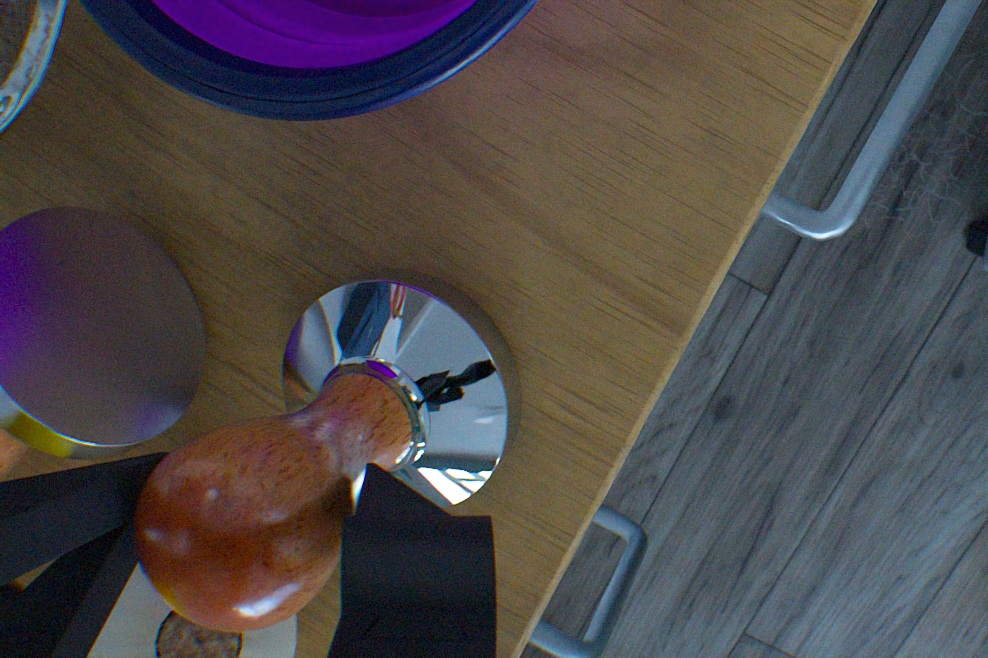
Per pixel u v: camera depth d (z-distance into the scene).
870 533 1.097
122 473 0.156
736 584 1.113
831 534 1.099
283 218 0.234
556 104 0.228
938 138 1.031
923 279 1.053
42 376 0.191
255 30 0.198
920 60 0.341
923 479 1.085
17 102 0.206
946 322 1.058
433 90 0.228
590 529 1.110
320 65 0.194
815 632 1.119
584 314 0.235
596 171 0.230
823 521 1.097
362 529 0.122
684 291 0.233
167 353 0.222
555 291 0.234
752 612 1.118
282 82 0.181
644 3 0.224
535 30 0.225
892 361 1.067
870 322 1.061
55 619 0.138
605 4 0.224
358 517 0.124
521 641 0.249
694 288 0.233
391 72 0.179
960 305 1.055
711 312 1.066
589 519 0.243
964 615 1.109
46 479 0.144
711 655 1.129
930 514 1.091
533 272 0.234
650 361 0.236
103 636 0.200
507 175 0.230
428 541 0.123
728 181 0.229
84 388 0.198
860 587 1.108
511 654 0.250
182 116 0.232
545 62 0.226
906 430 1.078
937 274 1.051
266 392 0.241
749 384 1.076
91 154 0.234
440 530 0.125
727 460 1.090
